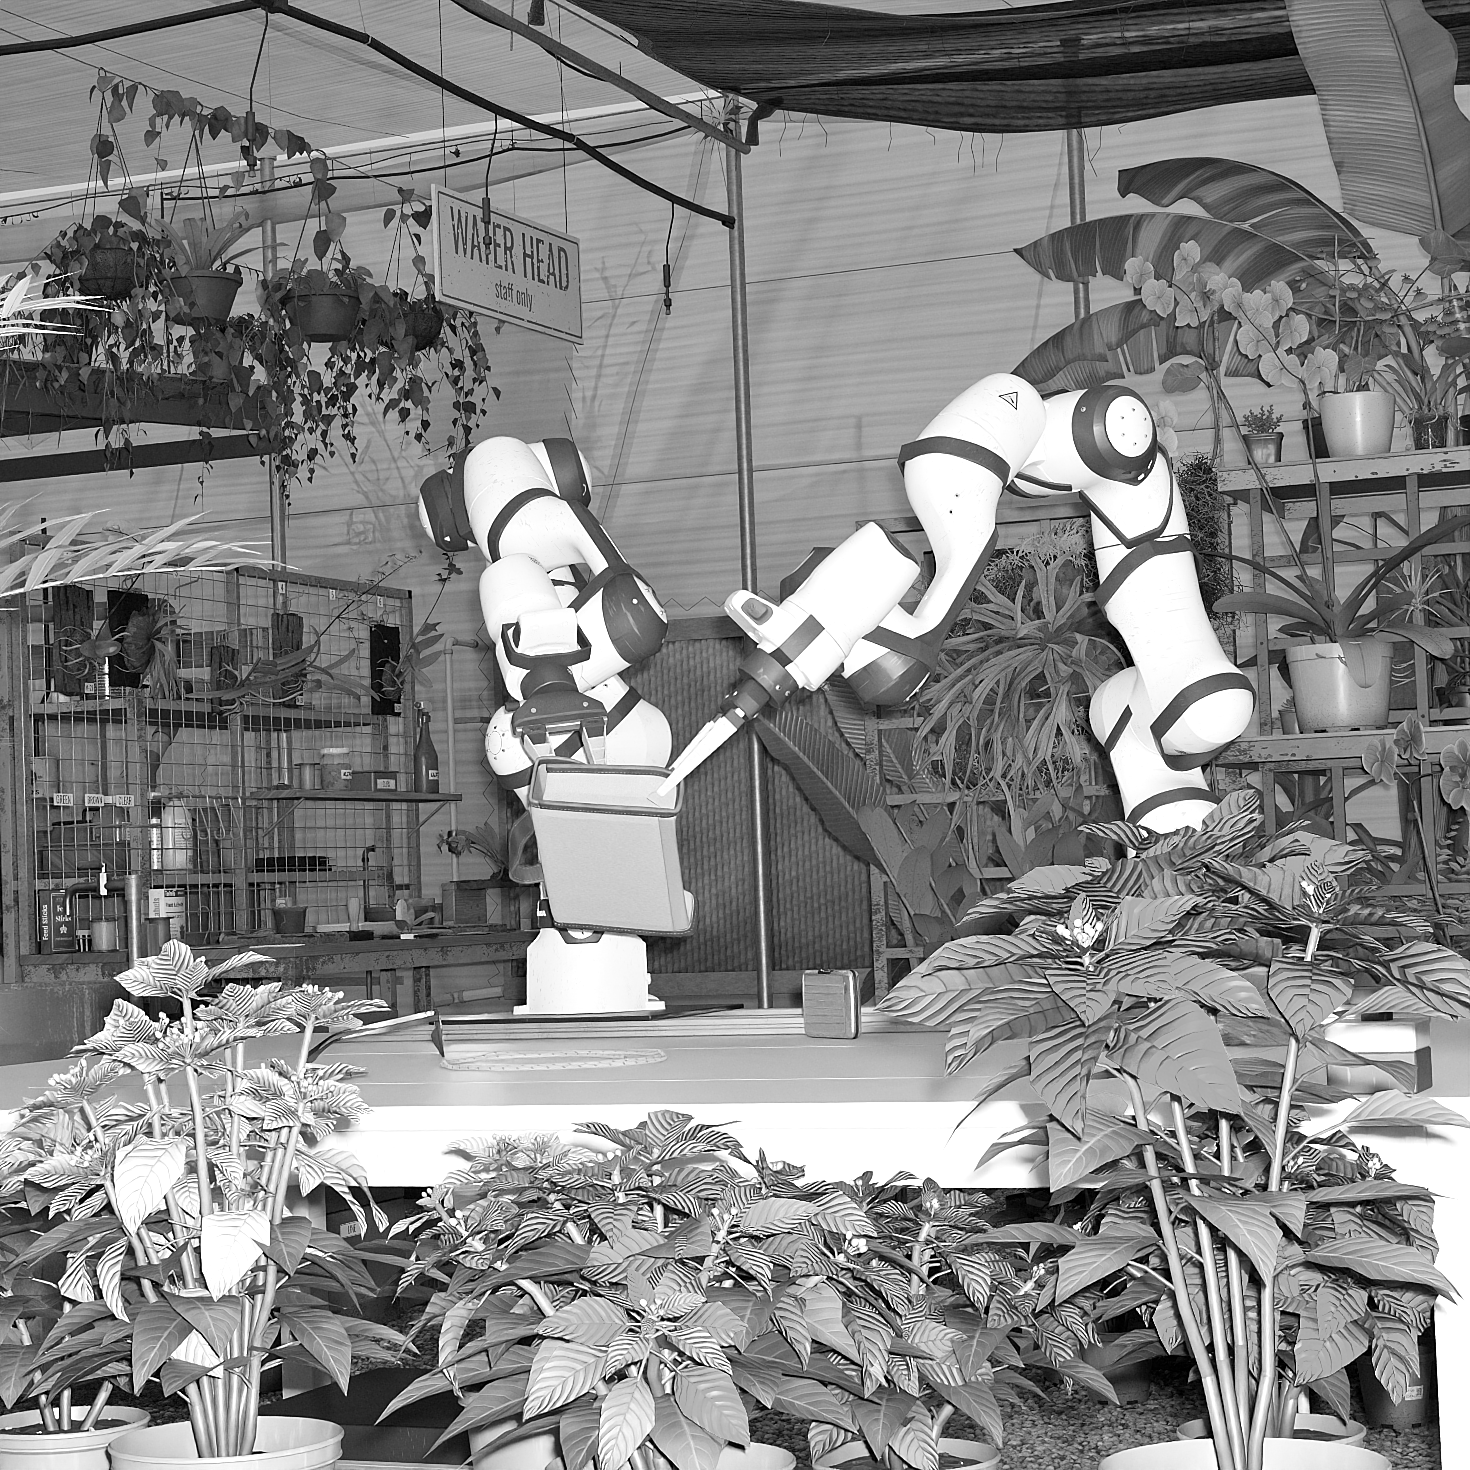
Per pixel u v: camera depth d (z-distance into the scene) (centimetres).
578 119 996.6
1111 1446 506.3
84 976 663.3
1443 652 568.1
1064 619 621.4
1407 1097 153.0
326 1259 174.0
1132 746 352.9
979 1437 515.9
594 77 897.0
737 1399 152.9
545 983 376.3
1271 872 148.9
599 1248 158.5
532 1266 158.8
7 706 739.0
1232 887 160.8
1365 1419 522.3
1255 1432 152.5
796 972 961.1
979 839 701.1
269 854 845.0
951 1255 171.5
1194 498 633.7
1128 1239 147.4
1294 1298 171.0
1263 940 146.8
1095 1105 151.9
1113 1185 146.1
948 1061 140.0
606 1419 151.8
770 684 314.8
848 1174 244.1
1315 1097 161.5
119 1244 175.4
